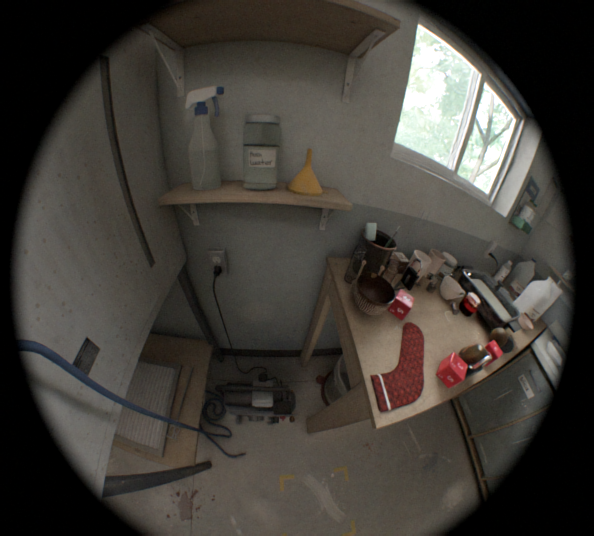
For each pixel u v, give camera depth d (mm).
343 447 825
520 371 463
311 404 1029
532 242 636
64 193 126
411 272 571
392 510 496
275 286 787
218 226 577
